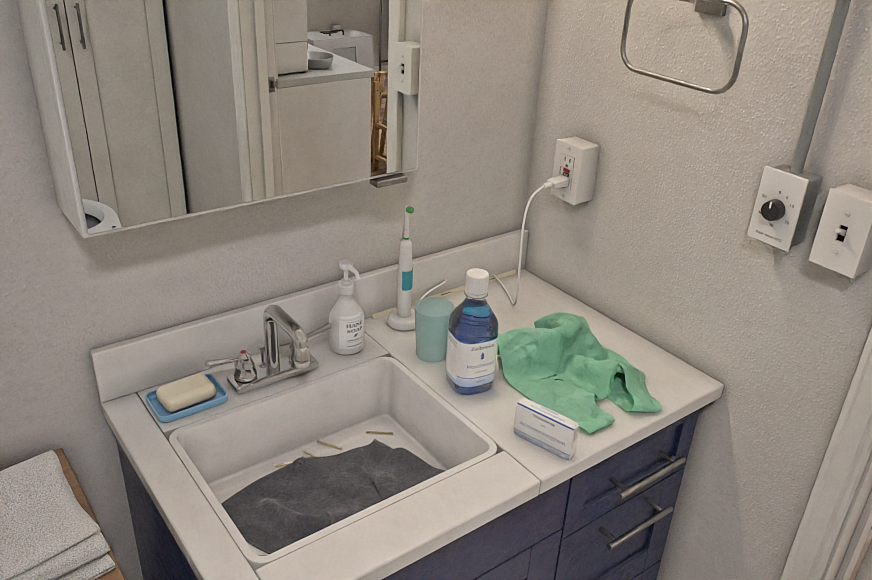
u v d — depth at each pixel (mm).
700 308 1408
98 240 1177
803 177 1155
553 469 1182
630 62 1394
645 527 1406
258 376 1327
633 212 1477
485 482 1150
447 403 1316
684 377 1417
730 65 1239
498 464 1187
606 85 1452
